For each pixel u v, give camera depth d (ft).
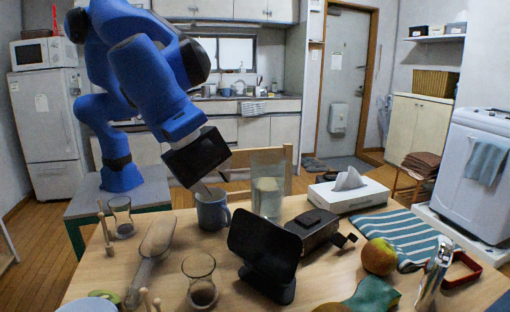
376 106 10.665
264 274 1.433
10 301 3.284
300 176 8.650
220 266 1.635
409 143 8.572
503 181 4.086
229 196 3.218
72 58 6.155
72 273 4.134
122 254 1.697
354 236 1.782
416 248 1.738
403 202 6.848
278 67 8.969
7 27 5.533
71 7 6.586
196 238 1.915
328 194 2.276
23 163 6.442
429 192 7.397
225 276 1.550
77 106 2.625
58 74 5.499
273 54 8.763
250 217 1.387
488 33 5.390
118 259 1.645
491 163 4.157
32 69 5.404
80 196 2.920
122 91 1.368
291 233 1.218
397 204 2.404
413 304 1.285
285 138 8.150
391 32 9.668
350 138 11.323
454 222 5.215
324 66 9.833
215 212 1.934
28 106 5.508
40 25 6.475
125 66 1.142
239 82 8.232
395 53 9.990
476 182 4.672
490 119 4.291
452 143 5.194
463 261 1.559
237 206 2.391
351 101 10.693
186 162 1.381
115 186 3.053
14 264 4.100
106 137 2.858
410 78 9.000
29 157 5.897
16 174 6.062
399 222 2.079
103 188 3.123
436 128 7.411
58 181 6.326
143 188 3.192
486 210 4.453
